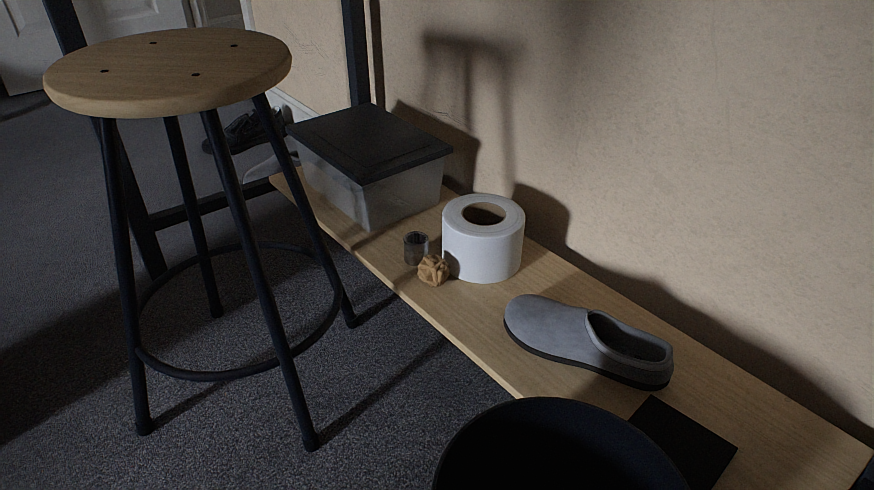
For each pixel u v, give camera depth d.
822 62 0.699
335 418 1.040
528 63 1.074
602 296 1.026
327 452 0.982
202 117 0.723
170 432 1.016
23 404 1.068
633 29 0.879
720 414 0.817
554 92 1.050
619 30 0.899
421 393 1.085
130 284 0.864
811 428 0.798
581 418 0.705
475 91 1.222
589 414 0.696
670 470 0.628
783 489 0.724
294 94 1.970
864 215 0.725
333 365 1.143
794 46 0.716
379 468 0.957
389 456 0.976
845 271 0.768
